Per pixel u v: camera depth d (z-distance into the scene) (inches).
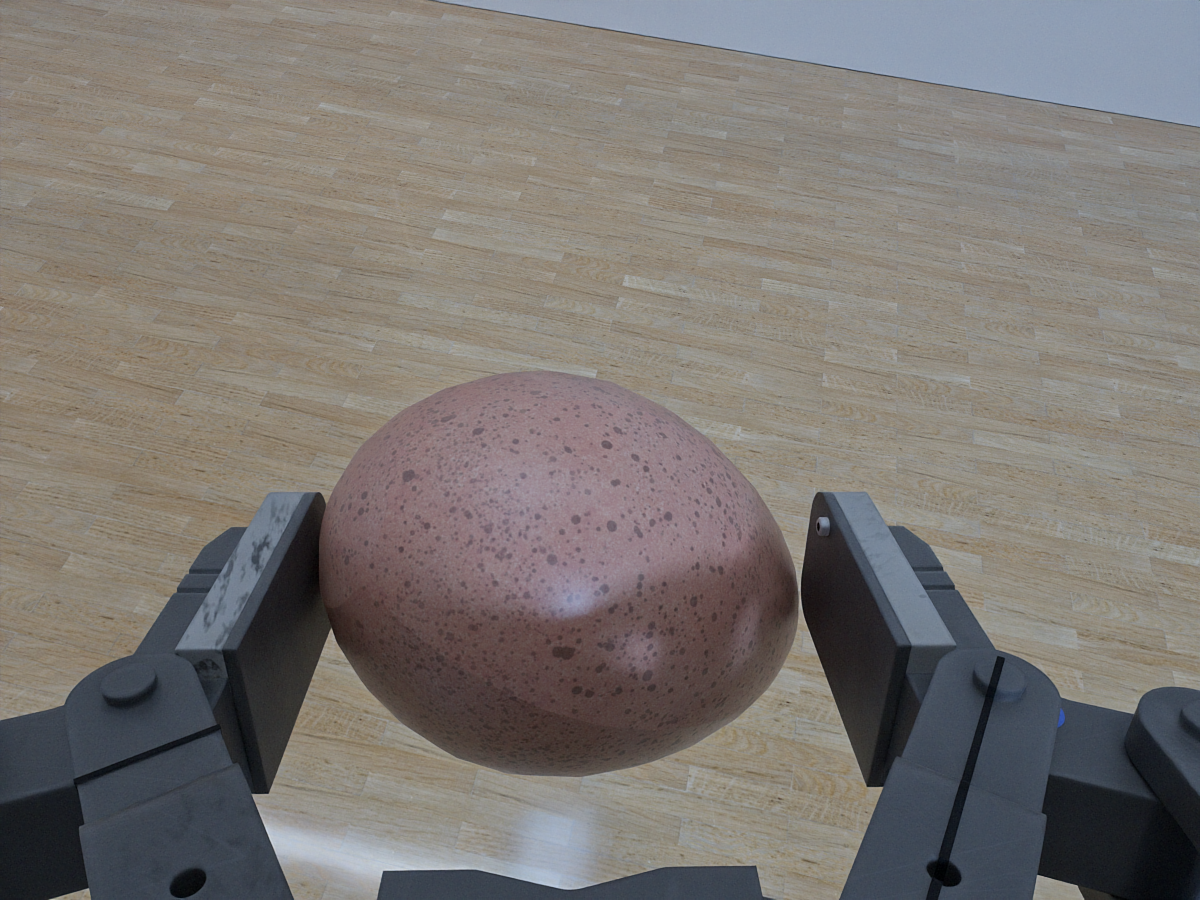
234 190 25.99
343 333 22.68
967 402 22.50
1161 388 23.23
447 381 21.88
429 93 29.82
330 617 4.69
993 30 30.44
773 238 26.13
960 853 2.67
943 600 4.43
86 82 28.99
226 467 19.89
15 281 23.12
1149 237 27.27
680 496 4.54
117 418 20.55
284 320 22.84
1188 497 21.02
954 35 30.82
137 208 25.23
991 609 18.81
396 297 23.61
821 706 17.25
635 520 4.33
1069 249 26.65
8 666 16.76
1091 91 31.29
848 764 16.57
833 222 26.78
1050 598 19.07
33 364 21.41
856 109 30.82
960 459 21.32
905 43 31.36
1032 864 2.64
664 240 25.76
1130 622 18.82
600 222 26.10
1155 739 3.35
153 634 4.11
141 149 26.95
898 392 22.57
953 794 2.86
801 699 17.31
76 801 3.37
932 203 27.68
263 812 15.43
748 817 15.87
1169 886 3.51
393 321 23.05
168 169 26.42
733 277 24.94
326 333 22.64
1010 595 19.06
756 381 22.51
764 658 5.02
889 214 27.19
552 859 15.24
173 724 3.35
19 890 3.45
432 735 4.63
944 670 3.68
